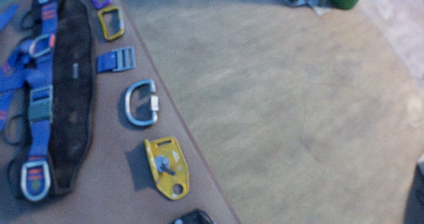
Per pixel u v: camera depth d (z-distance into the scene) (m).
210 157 1.177
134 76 0.510
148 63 0.523
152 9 1.484
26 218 0.383
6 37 0.531
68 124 0.445
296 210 1.106
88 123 0.451
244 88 1.321
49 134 0.428
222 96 1.296
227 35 1.441
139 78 0.509
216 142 1.206
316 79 1.377
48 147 0.425
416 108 1.369
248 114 1.270
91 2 0.582
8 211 0.381
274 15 1.531
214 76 1.335
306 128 1.263
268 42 1.445
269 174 1.164
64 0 0.563
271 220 1.084
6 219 0.375
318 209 1.111
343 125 1.284
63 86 0.474
